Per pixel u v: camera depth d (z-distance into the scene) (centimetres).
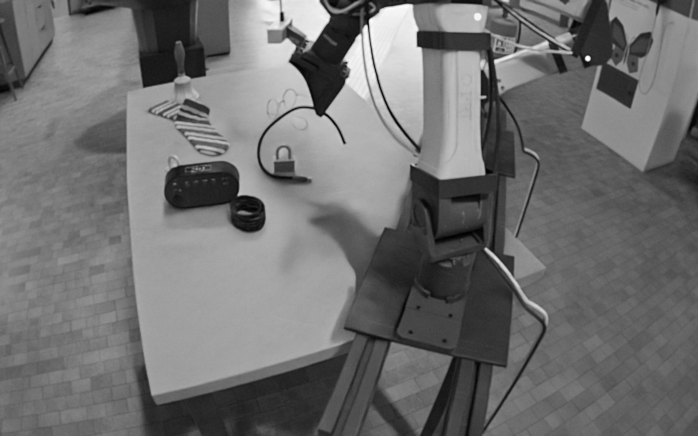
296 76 127.6
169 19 241.7
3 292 149.5
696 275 170.3
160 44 250.5
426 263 53.0
